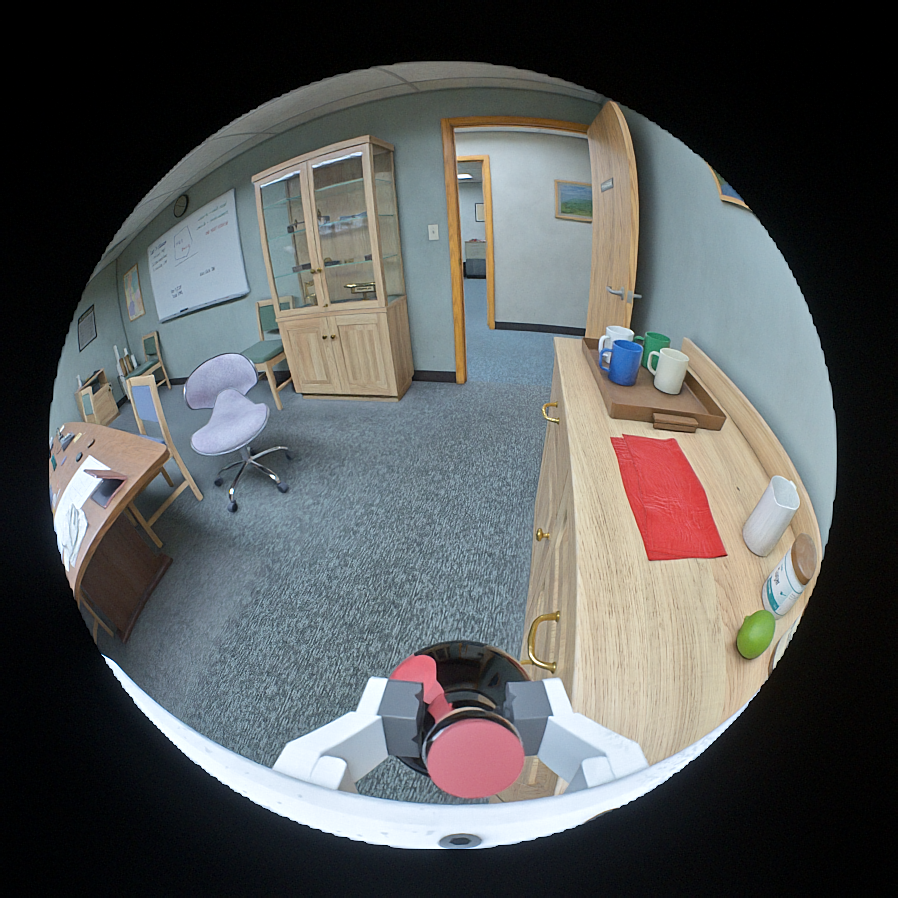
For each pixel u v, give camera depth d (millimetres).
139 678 768
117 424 2925
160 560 1347
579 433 613
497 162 2587
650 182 949
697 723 186
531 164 2517
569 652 357
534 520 1405
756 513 343
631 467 525
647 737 201
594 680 273
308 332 2259
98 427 1185
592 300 1915
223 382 1768
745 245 442
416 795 645
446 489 1757
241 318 2757
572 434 611
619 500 470
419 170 1728
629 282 1150
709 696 209
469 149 2540
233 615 1179
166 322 2959
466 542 1479
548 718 59
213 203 1968
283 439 2240
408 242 2091
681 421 582
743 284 526
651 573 364
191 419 2671
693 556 367
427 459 1963
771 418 489
